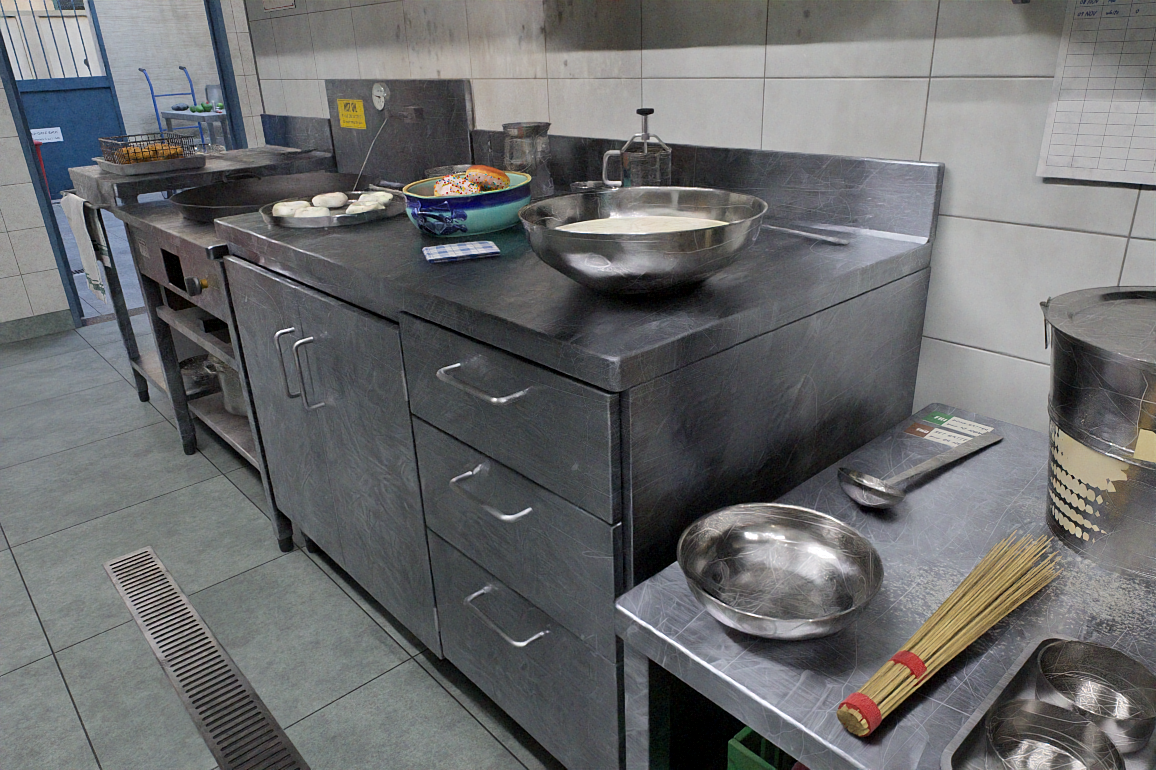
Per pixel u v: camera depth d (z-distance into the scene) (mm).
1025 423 1242
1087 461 844
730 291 1053
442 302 1076
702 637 795
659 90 1596
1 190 3577
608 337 906
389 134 2376
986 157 1174
